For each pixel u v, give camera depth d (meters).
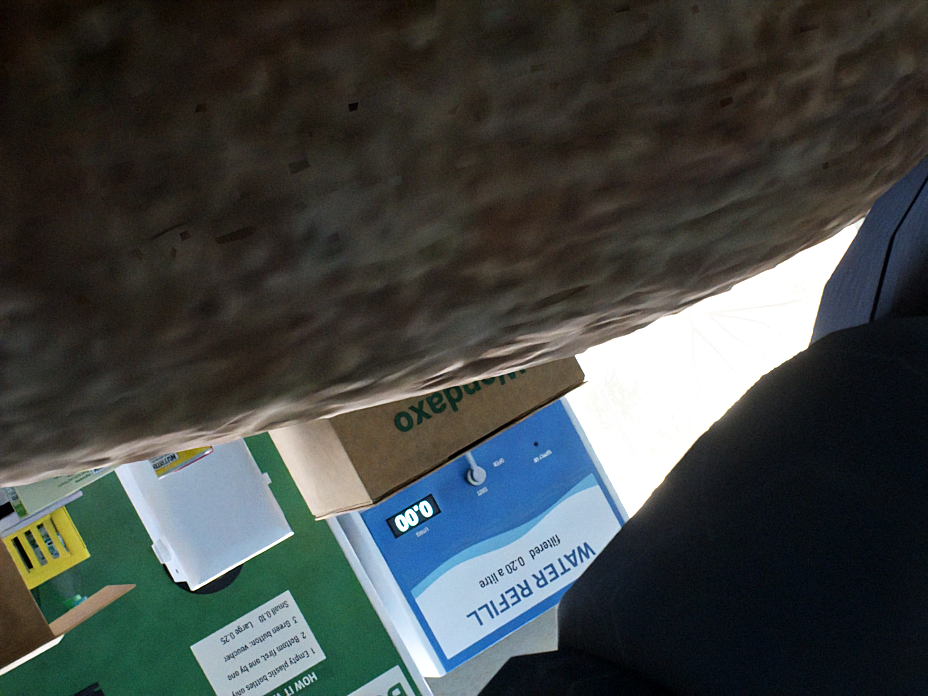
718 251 0.187
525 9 0.154
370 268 0.155
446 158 0.154
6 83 0.132
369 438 2.361
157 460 2.117
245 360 0.154
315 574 4.058
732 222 0.184
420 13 0.149
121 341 0.144
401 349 0.168
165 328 0.145
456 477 4.518
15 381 0.140
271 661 3.989
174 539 2.372
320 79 0.145
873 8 0.178
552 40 0.156
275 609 4.011
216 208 0.143
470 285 0.166
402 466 2.372
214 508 2.386
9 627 2.218
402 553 4.436
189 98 0.139
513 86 0.156
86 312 0.140
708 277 0.192
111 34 0.136
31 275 0.136
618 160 0.166
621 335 0.203
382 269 0.156
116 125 0.137
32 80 0.133
